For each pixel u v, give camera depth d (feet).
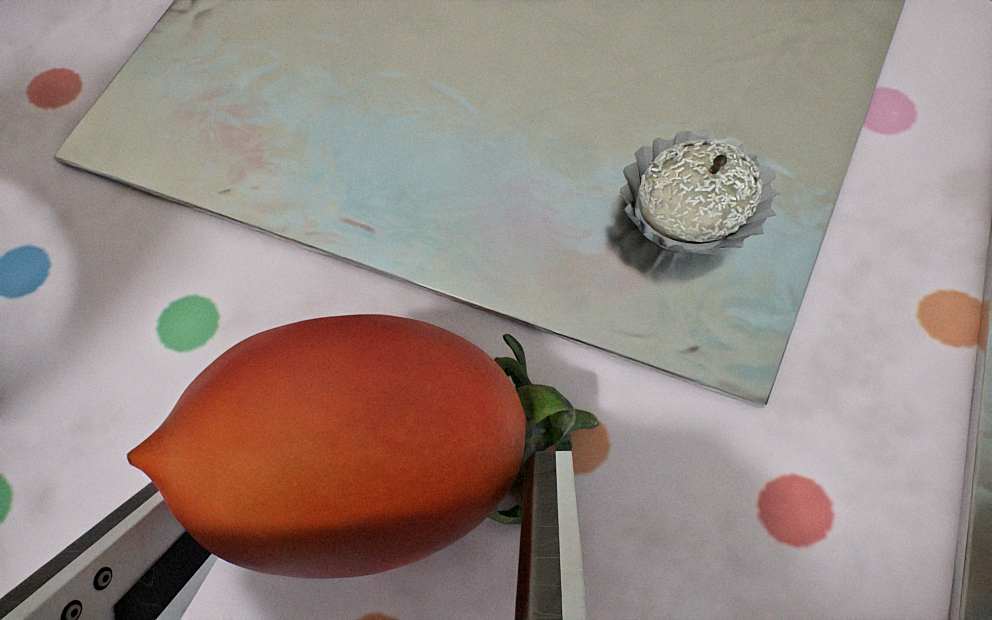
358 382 0.304
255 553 0.296
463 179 0.557
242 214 0.557
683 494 0.473
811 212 0.530
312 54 0.611
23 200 0.587
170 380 0.523
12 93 0.629
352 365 0.309
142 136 0.590
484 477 0.332
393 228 0.545
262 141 0.581
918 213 0.537
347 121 0.583
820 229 0.524
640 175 0.530
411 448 0.302
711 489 0.473
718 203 0.453
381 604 0.459
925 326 0.505
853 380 0.494
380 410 0.301
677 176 0.459
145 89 0.607
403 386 0.313
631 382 0.502
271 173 0.569
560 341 0.516
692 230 0.477
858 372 0.496
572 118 0.572
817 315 0.512
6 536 0.489
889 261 0.524
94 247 0.567
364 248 0.540
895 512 0.461
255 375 0.302
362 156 0.570
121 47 0.641
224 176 0.571
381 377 0.310
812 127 0.556
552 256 0.529
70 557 0.292
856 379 0.494
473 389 0.340
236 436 0.285
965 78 0.578
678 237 0.488
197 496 0.289
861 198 0.544
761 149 0.551
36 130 0.613
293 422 0.287
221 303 0.543
